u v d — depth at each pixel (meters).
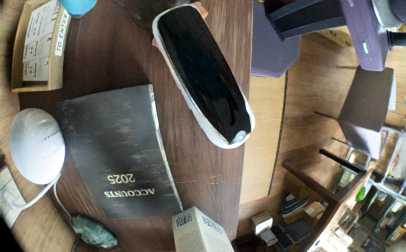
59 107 0.105
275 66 0.765
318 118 1.414
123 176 0.163
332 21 0.421
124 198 0.167
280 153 1.283
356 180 0.898
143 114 0.163
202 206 0.252
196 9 0.087
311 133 1.414
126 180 0.166
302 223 1.541
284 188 1.456
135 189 0.173
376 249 0.712
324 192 0.835
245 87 0.234
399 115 1.272
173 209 0.205
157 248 0.233
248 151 1.127
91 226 0.139
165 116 0.195
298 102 1.238
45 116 0.085
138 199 0.177
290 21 0.598
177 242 0.170
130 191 0.170
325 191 0.842
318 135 1.482
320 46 1.233
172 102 0.196
